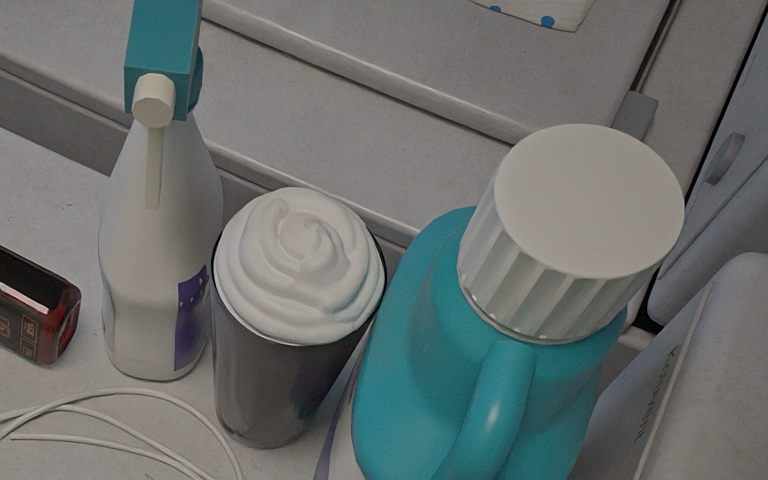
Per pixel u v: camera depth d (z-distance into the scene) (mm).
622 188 381
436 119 743
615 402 591
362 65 732
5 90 781
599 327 407
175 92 420
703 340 503
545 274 372
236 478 630
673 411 490
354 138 734
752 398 485
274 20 741
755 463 472
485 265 393
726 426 478
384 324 481
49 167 711
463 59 735
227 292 496
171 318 582
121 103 736
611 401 601
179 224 533
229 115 736
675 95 760
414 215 712
